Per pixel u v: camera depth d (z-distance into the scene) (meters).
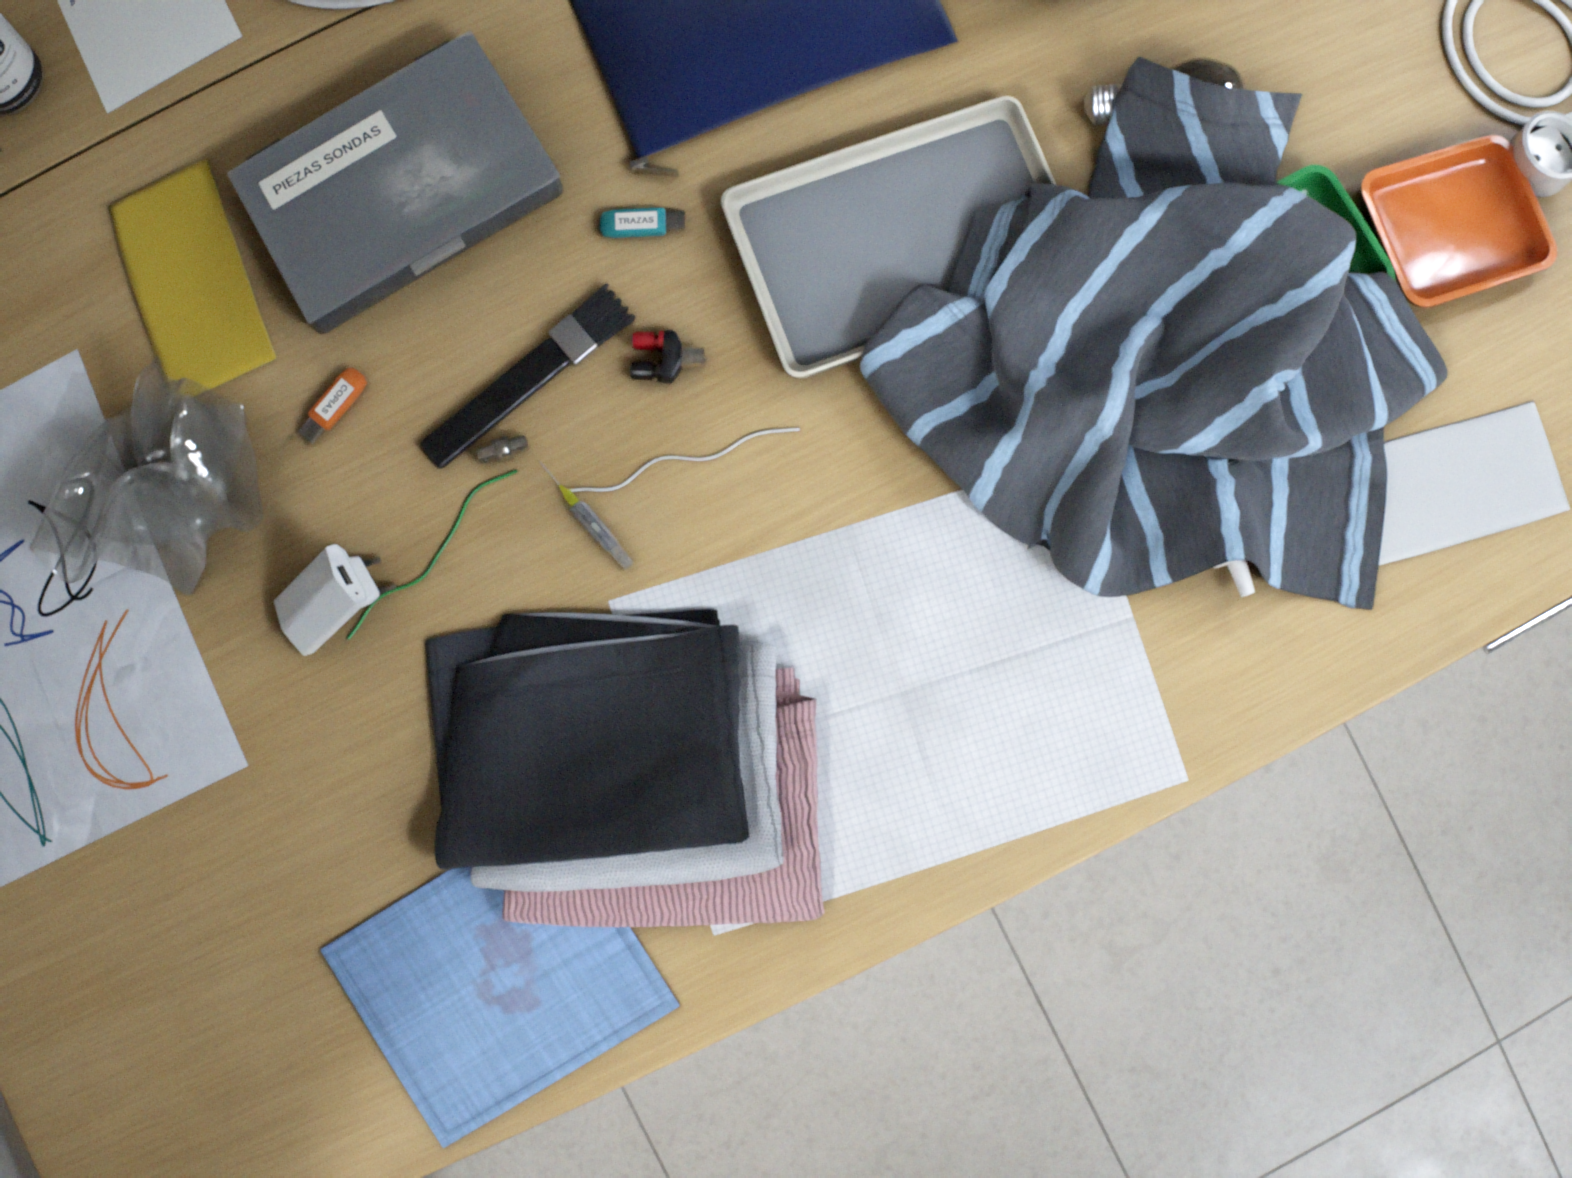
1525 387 1.193
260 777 1.155
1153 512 1.161
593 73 1.232
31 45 1.241
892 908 1.140
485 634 1.165
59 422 1.194
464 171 1.185
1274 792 1.893
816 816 1.131
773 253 1.206
